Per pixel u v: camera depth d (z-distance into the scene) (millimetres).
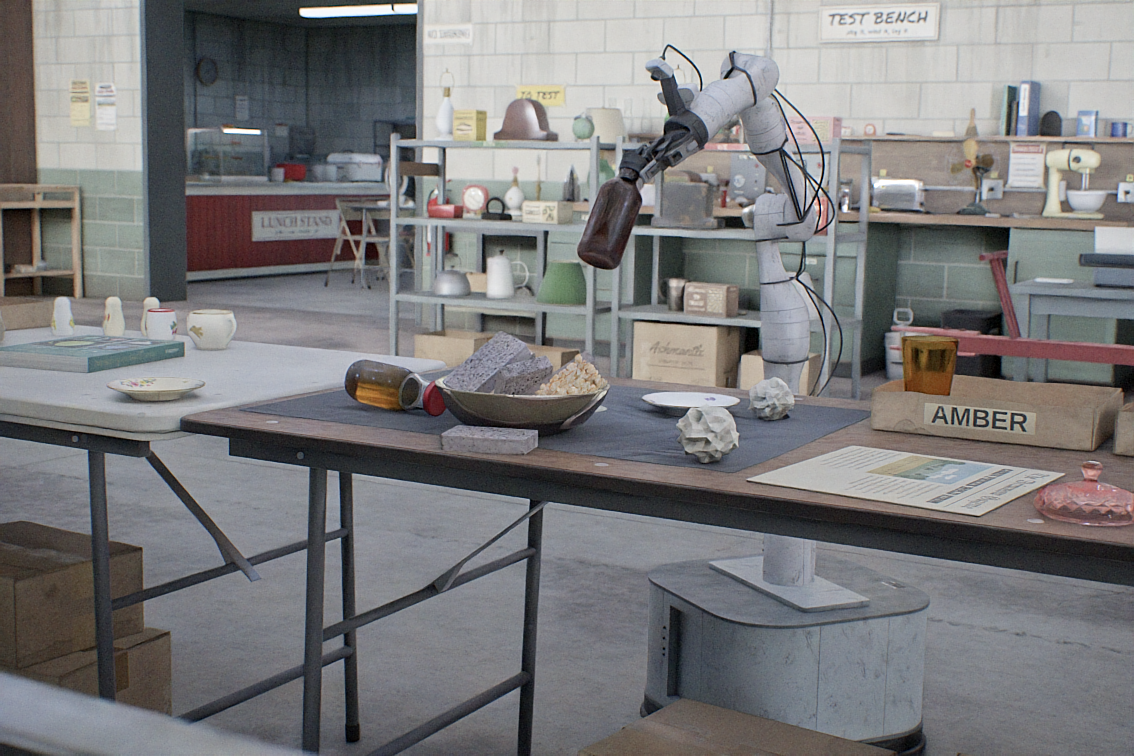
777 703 2706
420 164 7639
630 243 7276
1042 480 1778
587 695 3168
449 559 4242
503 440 1879
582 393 1983
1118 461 1926
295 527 4575
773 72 2611
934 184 8322
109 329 3048
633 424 2121
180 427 2102
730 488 1709
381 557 4247
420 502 4953
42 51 11888
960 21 8370
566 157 9686
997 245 8406
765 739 2082
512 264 9974
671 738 2077
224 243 13896
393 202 7436
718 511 1747
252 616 3668
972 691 3245
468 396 1946
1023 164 8074
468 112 7236
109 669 2324
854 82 8706
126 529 4505
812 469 1814
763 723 2142
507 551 4344
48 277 12135
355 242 15604
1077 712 3131
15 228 11925
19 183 11921
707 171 8979
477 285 9589
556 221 7051
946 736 2980
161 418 2140
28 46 11882
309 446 1986
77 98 11752
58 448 5740
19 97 11849
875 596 2880
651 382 2553
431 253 9520
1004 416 2031
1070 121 8143
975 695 3220
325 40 18307
